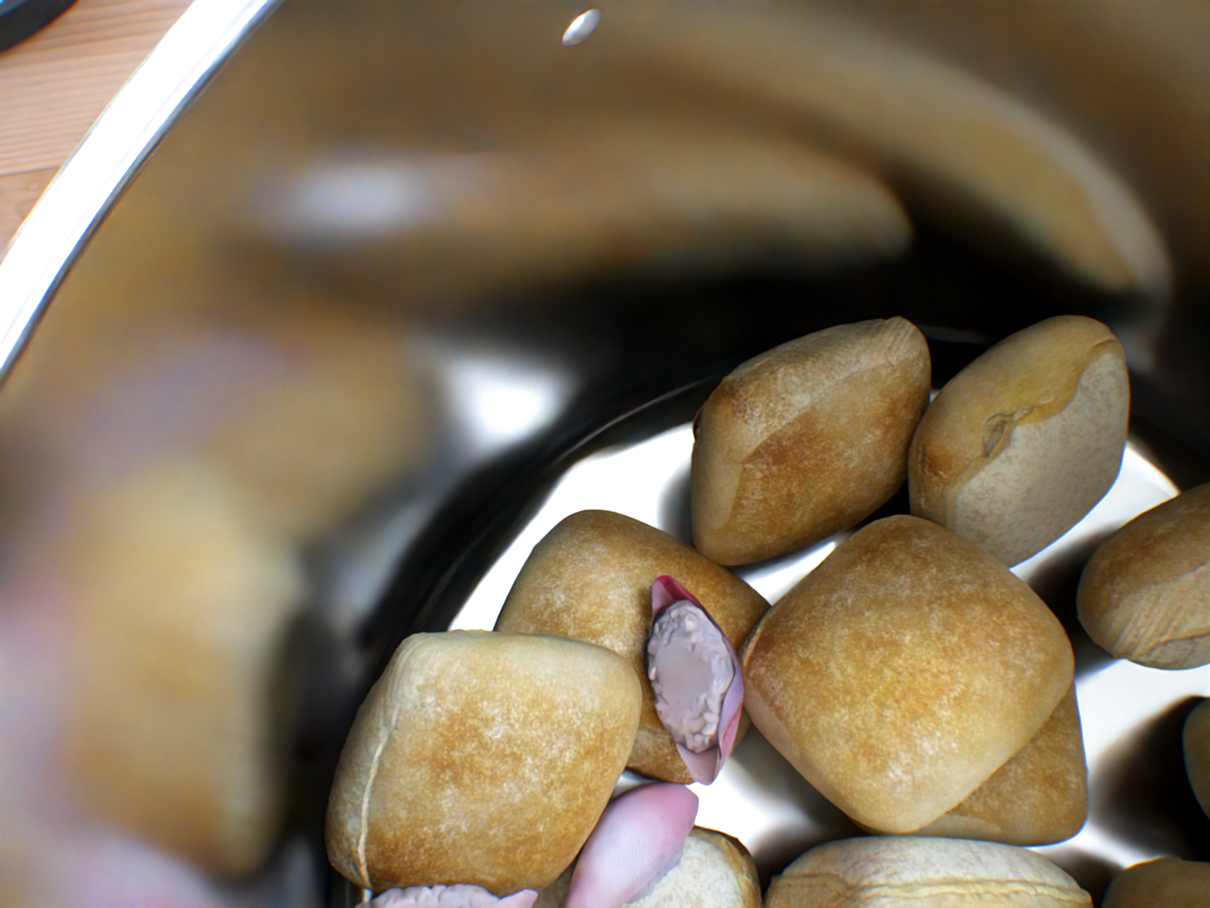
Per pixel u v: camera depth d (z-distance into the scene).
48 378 0.153
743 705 0.442
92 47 0.563
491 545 0.519
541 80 0.235
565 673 0.395
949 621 0.414
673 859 0.440
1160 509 0.477
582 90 0.251
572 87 0.247
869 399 0.455
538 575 0.463
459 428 0.382
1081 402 0.457
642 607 0.456
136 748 0.230
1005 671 0.408
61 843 0.202
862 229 0.420
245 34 0.153
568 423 0.501
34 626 0.173
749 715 0.440
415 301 0.271
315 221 0.203
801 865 0.445
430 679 0.379
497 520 0.518
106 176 0.147
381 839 0.395
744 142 0.328
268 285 0.202
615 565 0.464
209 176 0.165
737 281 0.437
